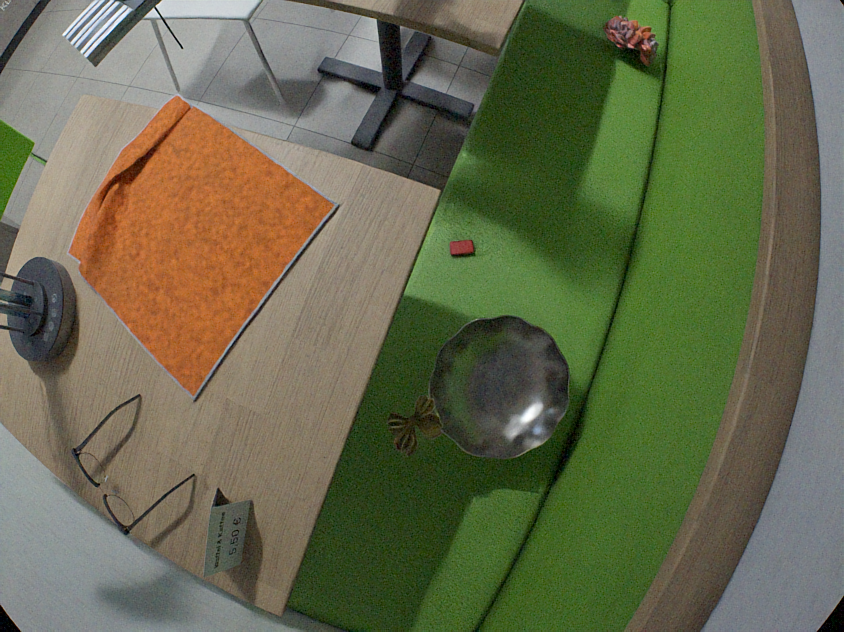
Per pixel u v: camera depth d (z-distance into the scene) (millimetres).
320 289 558
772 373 342
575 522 634
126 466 524
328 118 1382
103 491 517
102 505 513
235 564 497
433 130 1376
